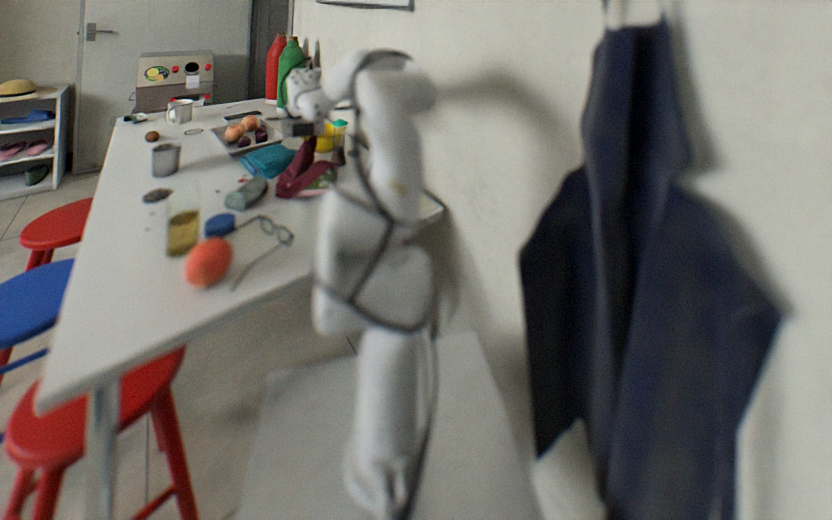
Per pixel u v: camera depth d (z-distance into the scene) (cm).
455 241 98.5
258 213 92.9
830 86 45.3
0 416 105.2
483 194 91.0
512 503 49.3
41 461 64.2
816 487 44.9
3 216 195.0
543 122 78.0
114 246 78.7
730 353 46.2
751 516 49.5
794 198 47.4
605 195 58.6
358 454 51.7
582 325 67.3
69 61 247.3
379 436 49.6
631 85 61.6
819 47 46.2
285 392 61.8
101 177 106.9
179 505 78.9
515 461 53.9
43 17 238.8
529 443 77.7
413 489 48.0
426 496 49.6
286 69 170.0
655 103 59.1
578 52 72.2
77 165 240.7
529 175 80.3
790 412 47.0
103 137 248.2
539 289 62.7
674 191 54.6
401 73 66.1
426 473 52.0
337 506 48.3
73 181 232.9
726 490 46.1
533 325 62.8
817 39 46.3
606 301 58.3
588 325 66.3
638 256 61.7
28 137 234.3
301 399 60.8
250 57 306.7
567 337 68.5
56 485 65.9
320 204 98.1
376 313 49.0
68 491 90.3
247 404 111.1
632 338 55.4
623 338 60.3
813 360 45.6
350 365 66.8
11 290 98.8
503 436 56.9
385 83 61.5
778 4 49.4
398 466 49.6
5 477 92.3
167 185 104.2
